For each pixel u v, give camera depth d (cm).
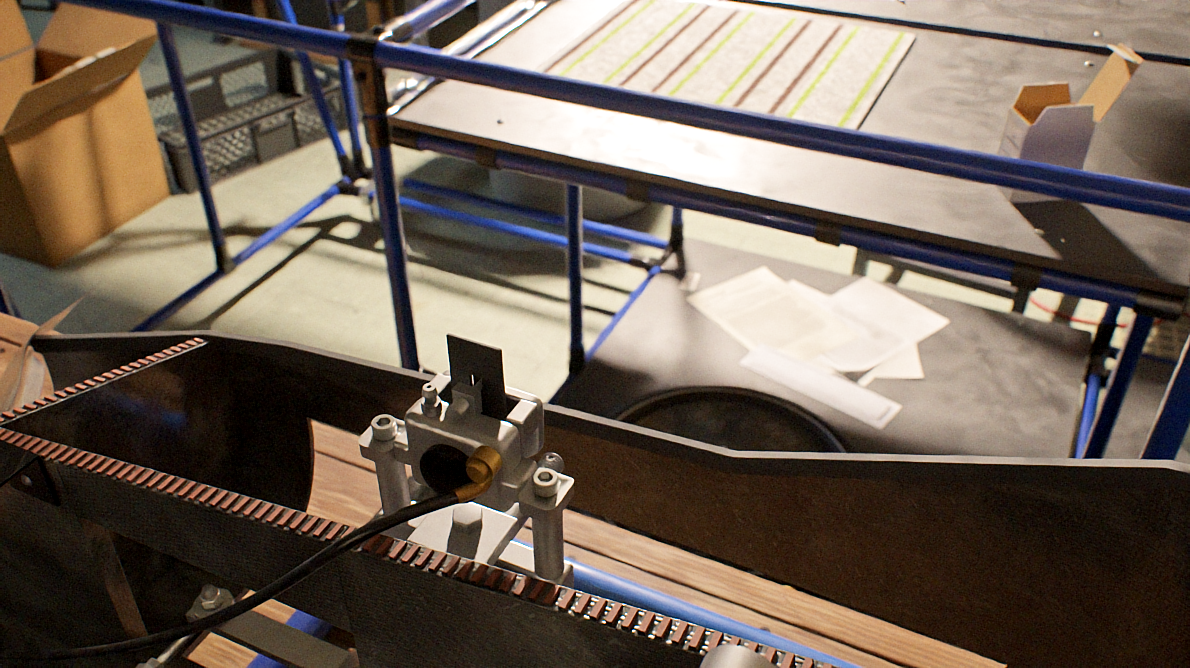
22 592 62.0
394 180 131.6
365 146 316.9
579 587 75.1
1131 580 47.3
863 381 200.9
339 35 122.7
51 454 51.8
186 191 295.3
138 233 278.5
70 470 50.8
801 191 108.1
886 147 99.5
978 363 204.9
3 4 276.8
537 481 40.4
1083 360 205.2
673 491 58.9
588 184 116.9
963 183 108.8
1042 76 129.6
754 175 111.0
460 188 295.5
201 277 261.3
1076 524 47.5
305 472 72.6
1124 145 114.8
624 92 109.4
